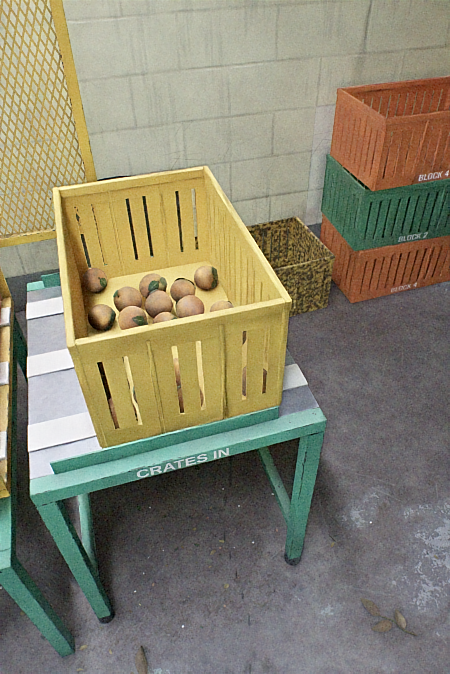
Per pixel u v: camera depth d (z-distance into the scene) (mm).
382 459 1853
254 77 2099
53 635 1278
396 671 1356
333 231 2521
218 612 1475
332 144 2338
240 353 974
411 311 2467
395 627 1437
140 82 1985
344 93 2134
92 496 1758
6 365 1223
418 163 2086
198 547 1621
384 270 2441
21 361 1683
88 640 1423
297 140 2343
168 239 1441
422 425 1963
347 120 2167
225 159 2302
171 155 2216
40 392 1167
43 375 1207
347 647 1402
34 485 987
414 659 1376
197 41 1947
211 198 1330
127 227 1379
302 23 2013
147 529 1667
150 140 2147
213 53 1992
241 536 1646
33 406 1137
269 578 1546
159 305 1284
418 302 2518
